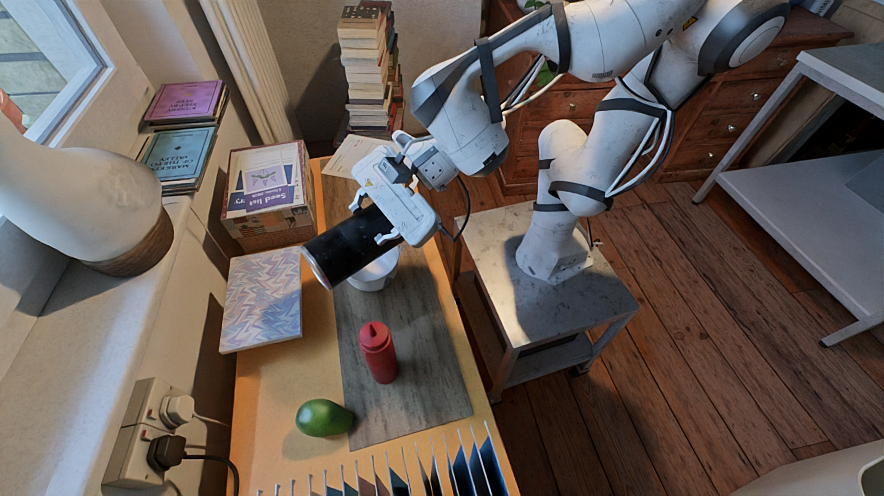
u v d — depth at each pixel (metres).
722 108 1.737
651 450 1.223
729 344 1.470
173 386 0.634
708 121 1.786
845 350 1.471
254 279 0.783
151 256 0.641
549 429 1.255
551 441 1.232
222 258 0.952
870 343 1.494
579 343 1.217
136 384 0.589
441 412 0.693
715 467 1.199
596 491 1.147
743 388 1.362
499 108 0.535
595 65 0.493
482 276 1.009
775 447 1.243
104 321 0.592
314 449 0.651
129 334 0.580
